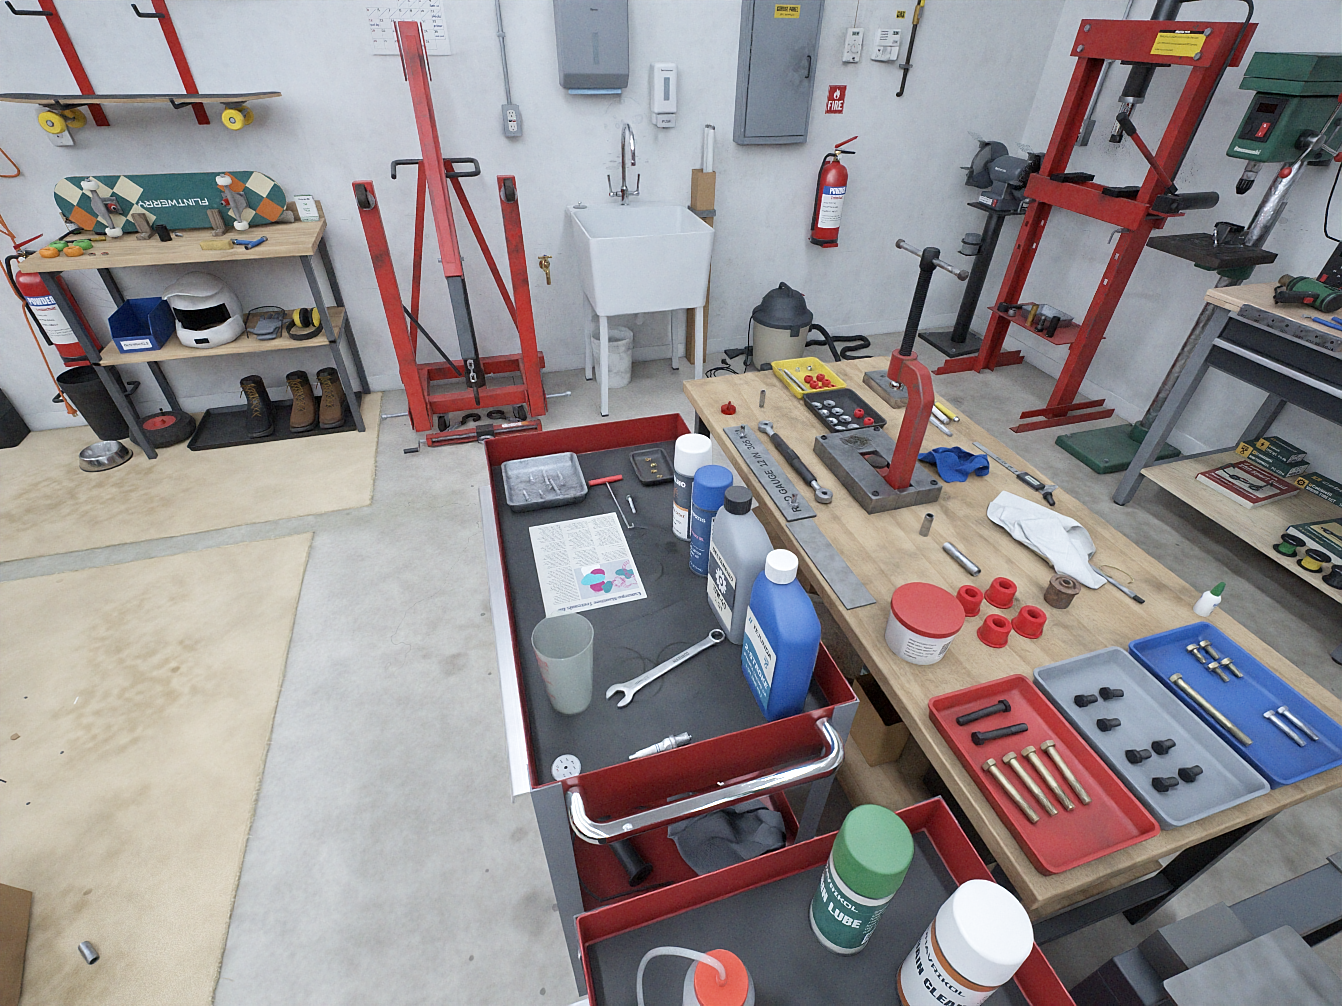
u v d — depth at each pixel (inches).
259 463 109.56
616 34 103.15
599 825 28.16
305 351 122.67
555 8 100.87
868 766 58.63
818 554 50.65
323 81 99.73
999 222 136.97
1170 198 98.23
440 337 128.73
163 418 115.13
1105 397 131.52
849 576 48.73
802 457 62.06
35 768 65.53
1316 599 89.03
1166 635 43.27
